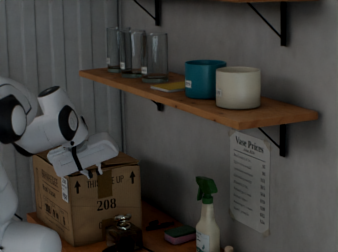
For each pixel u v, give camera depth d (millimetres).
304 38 1882
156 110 2696
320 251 2000
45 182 2572
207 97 2030
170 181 2702
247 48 2117
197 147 2483
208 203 2300
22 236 1800
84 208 2436
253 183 2225
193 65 2010
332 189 1906
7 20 2608
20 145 2050
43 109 2105
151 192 2859
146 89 2203
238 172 2287
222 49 2234
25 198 2855
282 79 2001
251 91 1889
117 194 2479
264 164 2155
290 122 1843
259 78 1903
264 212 2202
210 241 2313
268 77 2056
